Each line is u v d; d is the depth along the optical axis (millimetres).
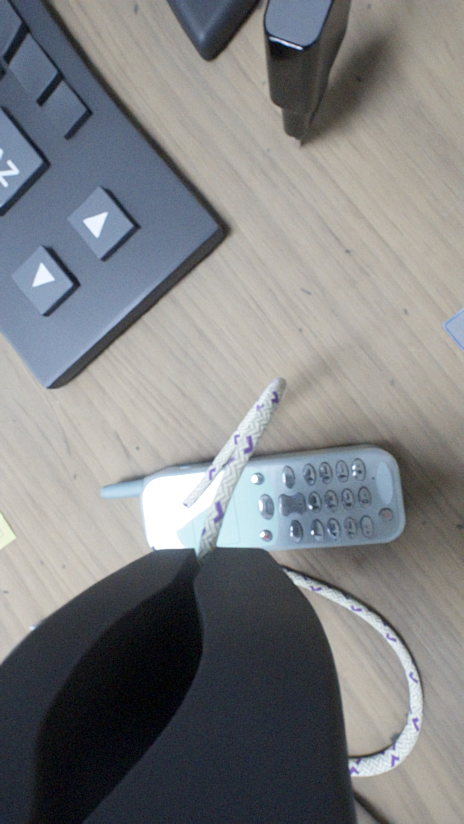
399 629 229
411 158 218
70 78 233
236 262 237
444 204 216
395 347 223
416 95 217
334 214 226
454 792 228
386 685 232
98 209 227
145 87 242
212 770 60
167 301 245
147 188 228
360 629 233
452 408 219
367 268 224
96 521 260
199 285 241
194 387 244
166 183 226
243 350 238
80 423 259
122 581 112
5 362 266
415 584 226
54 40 234
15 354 265
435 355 220
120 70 244
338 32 172
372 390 226
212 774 60
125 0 242
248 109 232
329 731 63
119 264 233
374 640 232
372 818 234
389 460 204
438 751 228
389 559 228
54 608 268
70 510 262
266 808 56
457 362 218
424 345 220
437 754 229
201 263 240
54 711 73
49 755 72
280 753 61
